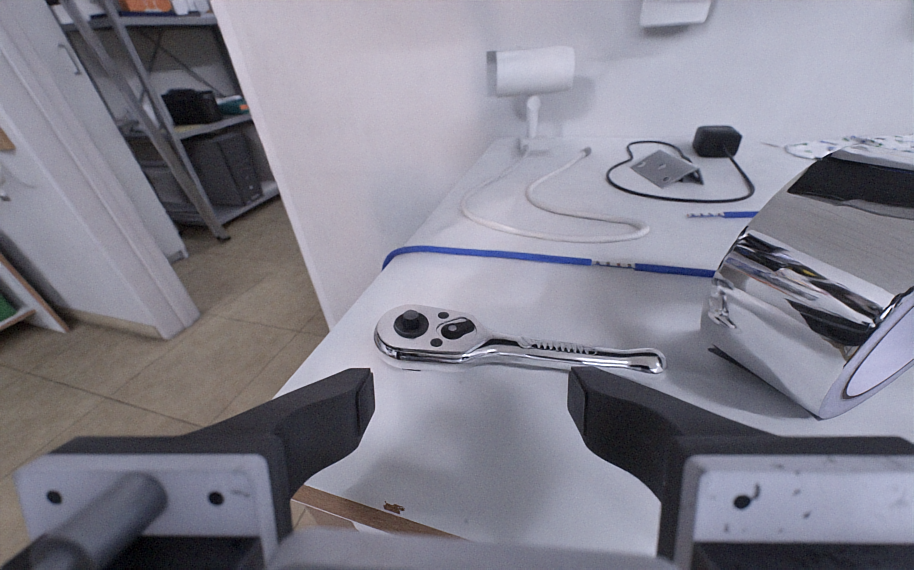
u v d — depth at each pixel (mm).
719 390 179
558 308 239
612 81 533
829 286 122
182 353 1396
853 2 420
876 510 58
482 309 244
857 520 59
